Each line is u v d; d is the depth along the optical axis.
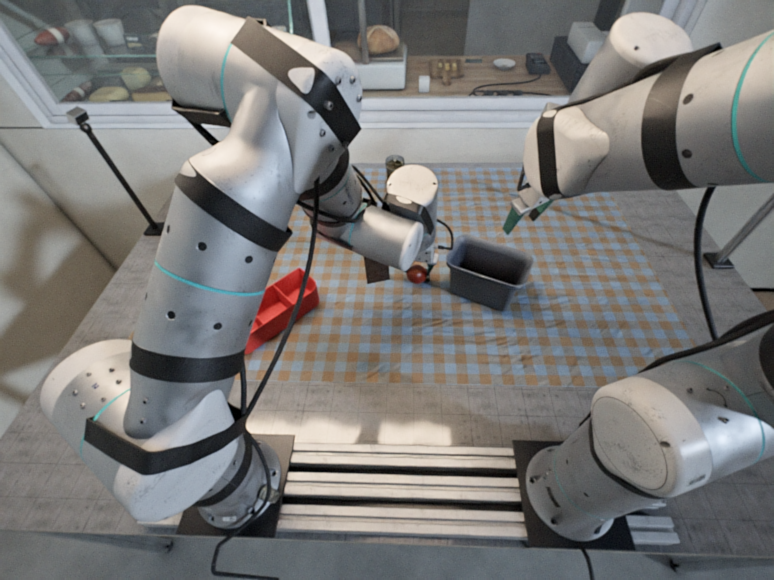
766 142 0.237
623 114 0.331
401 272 1.119
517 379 0.887
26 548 1.367
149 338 0.336
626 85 0.397
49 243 1.797
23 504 0.743
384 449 0.754
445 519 0.675
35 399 0.887
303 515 0.689
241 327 0.366
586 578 1.271
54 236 1.821
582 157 0.372
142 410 0.348
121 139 1.538
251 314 0.373
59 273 1.851
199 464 0.386
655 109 0.296
